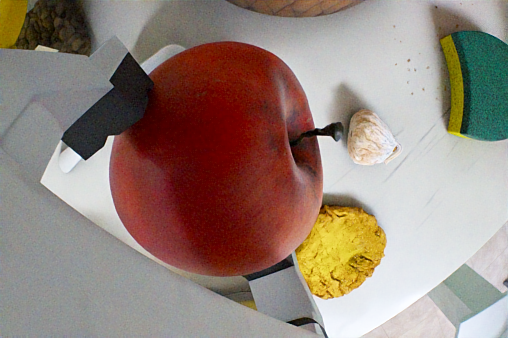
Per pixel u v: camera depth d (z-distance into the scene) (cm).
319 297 20.4
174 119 5.3
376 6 17.7
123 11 18.3
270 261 6.4
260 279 9.7
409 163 19.6
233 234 5.4
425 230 20.5
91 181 20.5
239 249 5.6
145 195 5.3
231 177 5.1
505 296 29.2
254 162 5.3
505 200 19.9
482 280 48.1
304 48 18.6
